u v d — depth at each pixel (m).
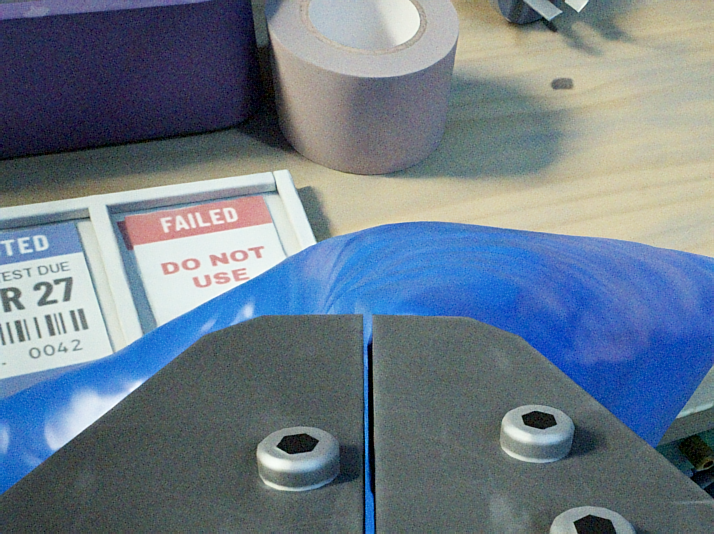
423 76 0.259
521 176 0.308
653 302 0.165
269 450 0.066
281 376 0.081
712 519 0.068
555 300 0.128
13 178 0.268
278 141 0.294
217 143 0.289
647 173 0.320
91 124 0.266
